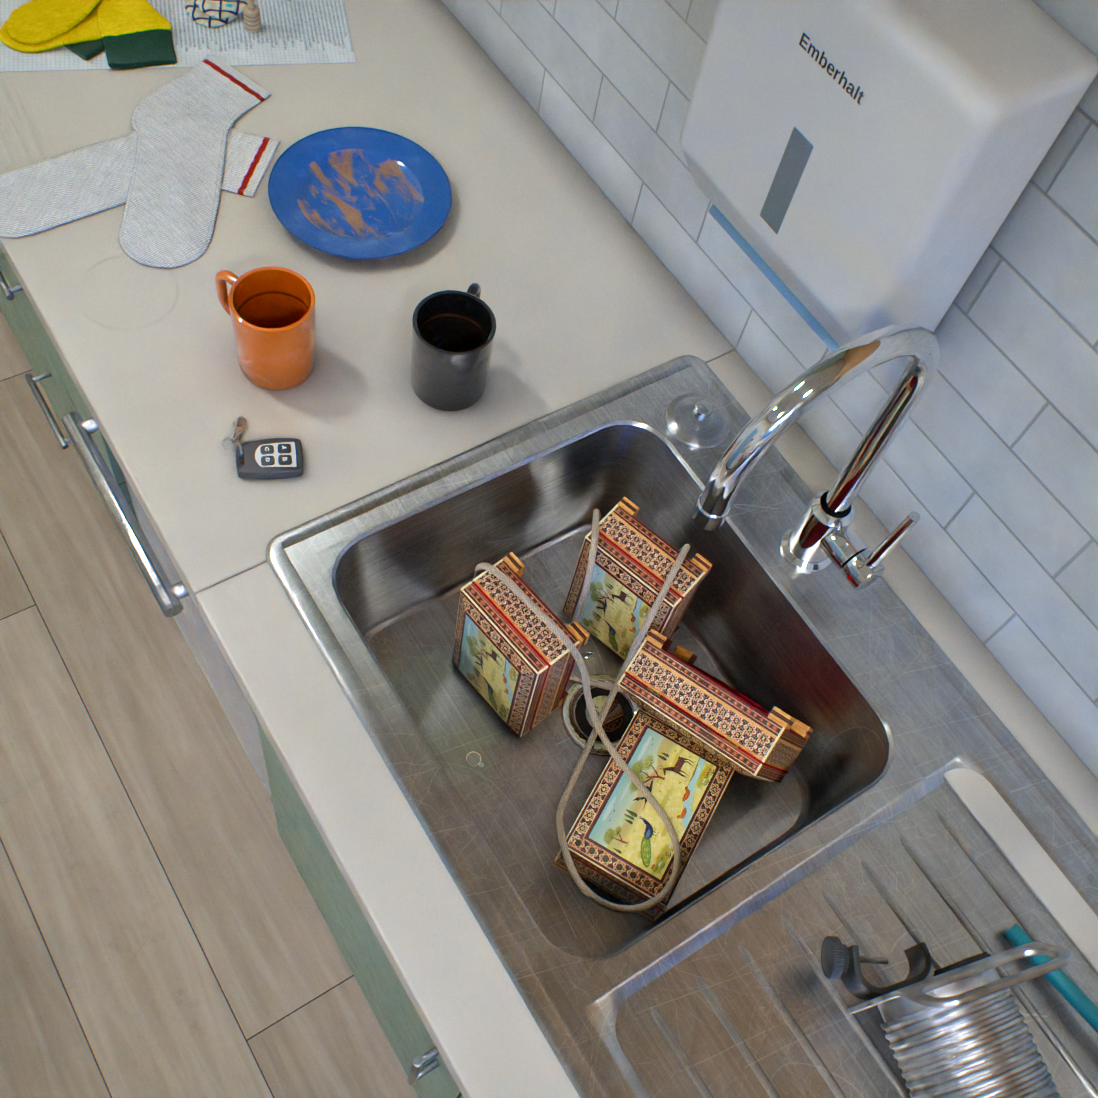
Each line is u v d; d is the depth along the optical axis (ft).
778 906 3.188
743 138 3.096
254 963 5.746
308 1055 5.574
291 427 3.737
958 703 3.549
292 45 4.631
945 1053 2.765
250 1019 5.619
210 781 6.162
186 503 3.550
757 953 3.117
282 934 5.830
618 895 3.625
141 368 3.773
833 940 2.988
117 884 5.845
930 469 3.549
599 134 4.312
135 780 6.113
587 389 3.971
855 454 3.295
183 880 5.896
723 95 3.093
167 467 3.604
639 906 3.470
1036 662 3.505
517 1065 2.891
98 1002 5.568
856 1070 3.003
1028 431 3.161
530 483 3.904
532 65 4.505
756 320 3.974
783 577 3.691
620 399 3.958
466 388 3.749
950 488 3.509
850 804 3.340
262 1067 5.523
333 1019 5.667
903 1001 2.852
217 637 3.370
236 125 4.373
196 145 4.268
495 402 3.893
